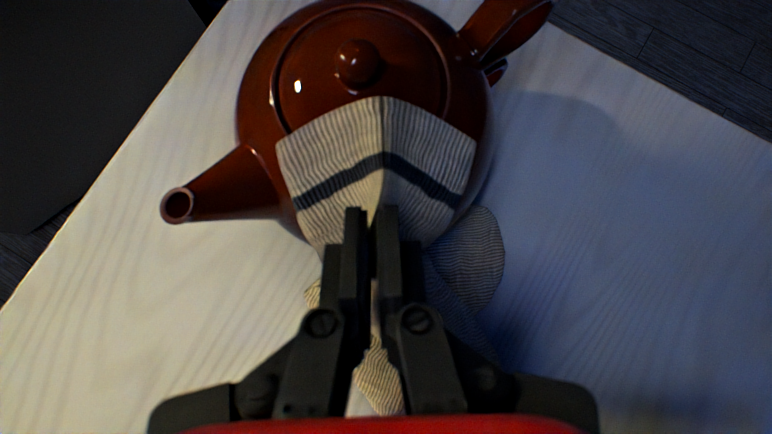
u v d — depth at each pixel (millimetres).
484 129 193
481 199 288
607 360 273
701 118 298
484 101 193
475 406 107
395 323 123
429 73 173
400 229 176
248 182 181
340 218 175
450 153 173
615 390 270
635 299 279
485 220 277
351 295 121
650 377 272
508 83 301
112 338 273
